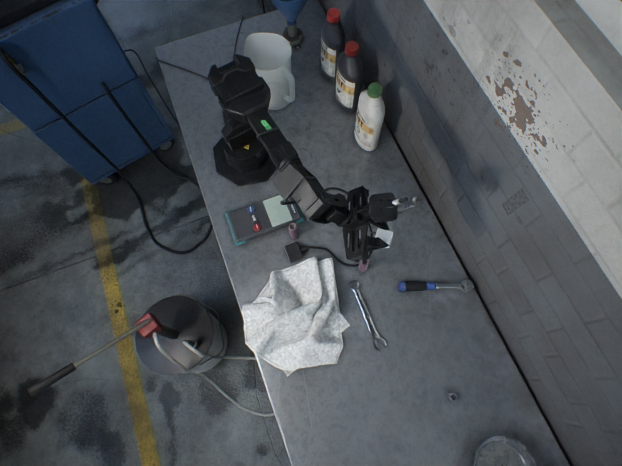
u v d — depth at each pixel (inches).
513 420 39.42
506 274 37.63
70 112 67.25
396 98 46.72
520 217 32.59
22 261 83.41
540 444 38.67
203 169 49.63
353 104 50.26
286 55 55.42
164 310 64.65
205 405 73.29
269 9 95.51
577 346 31.53
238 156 46.43
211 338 63.00
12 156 92.06
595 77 21.99
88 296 80.61
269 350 41.83
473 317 42.87
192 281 81.21
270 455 70.32
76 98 65.64
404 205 47.20
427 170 45.69
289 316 40.98
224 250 46.00
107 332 78.11
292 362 40.77
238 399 73.52
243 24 57.49
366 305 43.54
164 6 106.83
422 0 34.84
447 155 40.21
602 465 33.95
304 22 57.38
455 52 33.02
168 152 91.57
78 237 84.96
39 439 71.94
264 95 32.77
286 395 40.63
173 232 84.90
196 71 54.80
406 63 41.50
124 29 104.38
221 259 82.66
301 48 55.64
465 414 39.69
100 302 80.14
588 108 23.06
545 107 26.05
